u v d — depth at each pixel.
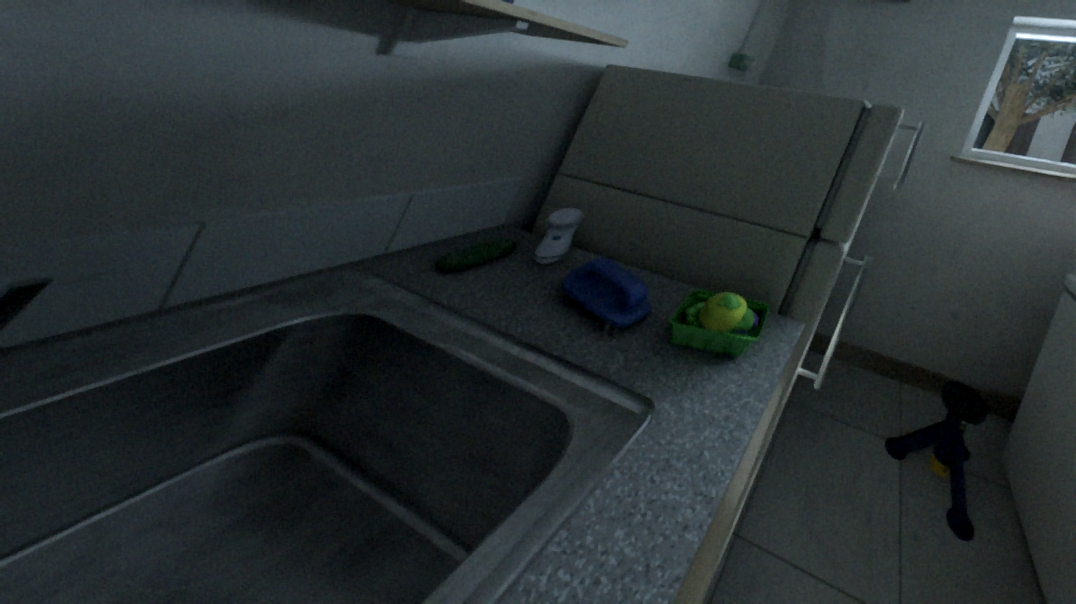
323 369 0.357
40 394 0.246
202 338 0.309
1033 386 0.872
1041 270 1.080
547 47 0.590
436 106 0.481
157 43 0.292
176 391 0.292
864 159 0.509
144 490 0.290
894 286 1.176
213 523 0.279
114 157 0.294
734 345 0.384
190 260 0.339
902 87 1.274
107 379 0.263
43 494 0.252
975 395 0.869
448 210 0.532
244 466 0.318
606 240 0.595
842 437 0.893
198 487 0.299
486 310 0.400
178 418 0.296
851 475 0.802
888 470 0.827
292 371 0.347
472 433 0.310
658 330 0.412
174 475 0.302
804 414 0.944
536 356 0.344
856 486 0.780
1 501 0.239
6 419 0.233
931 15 1.289
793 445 0.852
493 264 0.494
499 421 0.307
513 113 0.579
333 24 0.373
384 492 0.314
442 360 0.336
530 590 0.191
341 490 0.312
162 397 0.286
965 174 1.176
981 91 1.204
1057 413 0.761
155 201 0.318
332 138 0.403
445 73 0.477
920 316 1.143
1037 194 1.115
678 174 0.581
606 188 0.612
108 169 0.293
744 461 0.485
